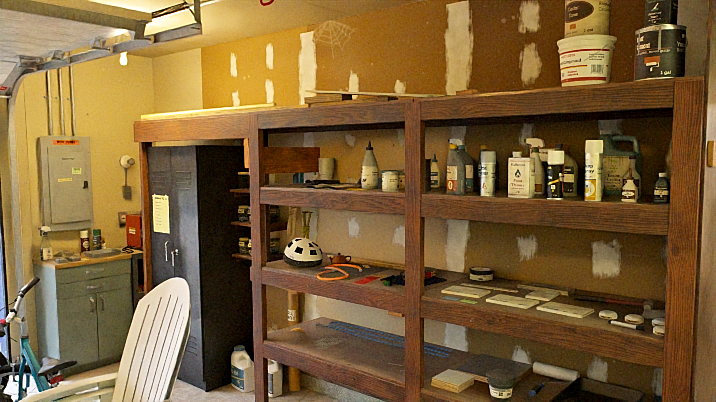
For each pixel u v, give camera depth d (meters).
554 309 2.494
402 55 3.511
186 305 2.534
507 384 2.650
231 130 3.639
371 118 2.906
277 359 3.510
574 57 2.286
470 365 3.067
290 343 3.527
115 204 5.128
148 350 2.647
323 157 4.000
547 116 2.916
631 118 2.663
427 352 3.338
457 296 2.780
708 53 1.965
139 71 5.232
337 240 3.971
